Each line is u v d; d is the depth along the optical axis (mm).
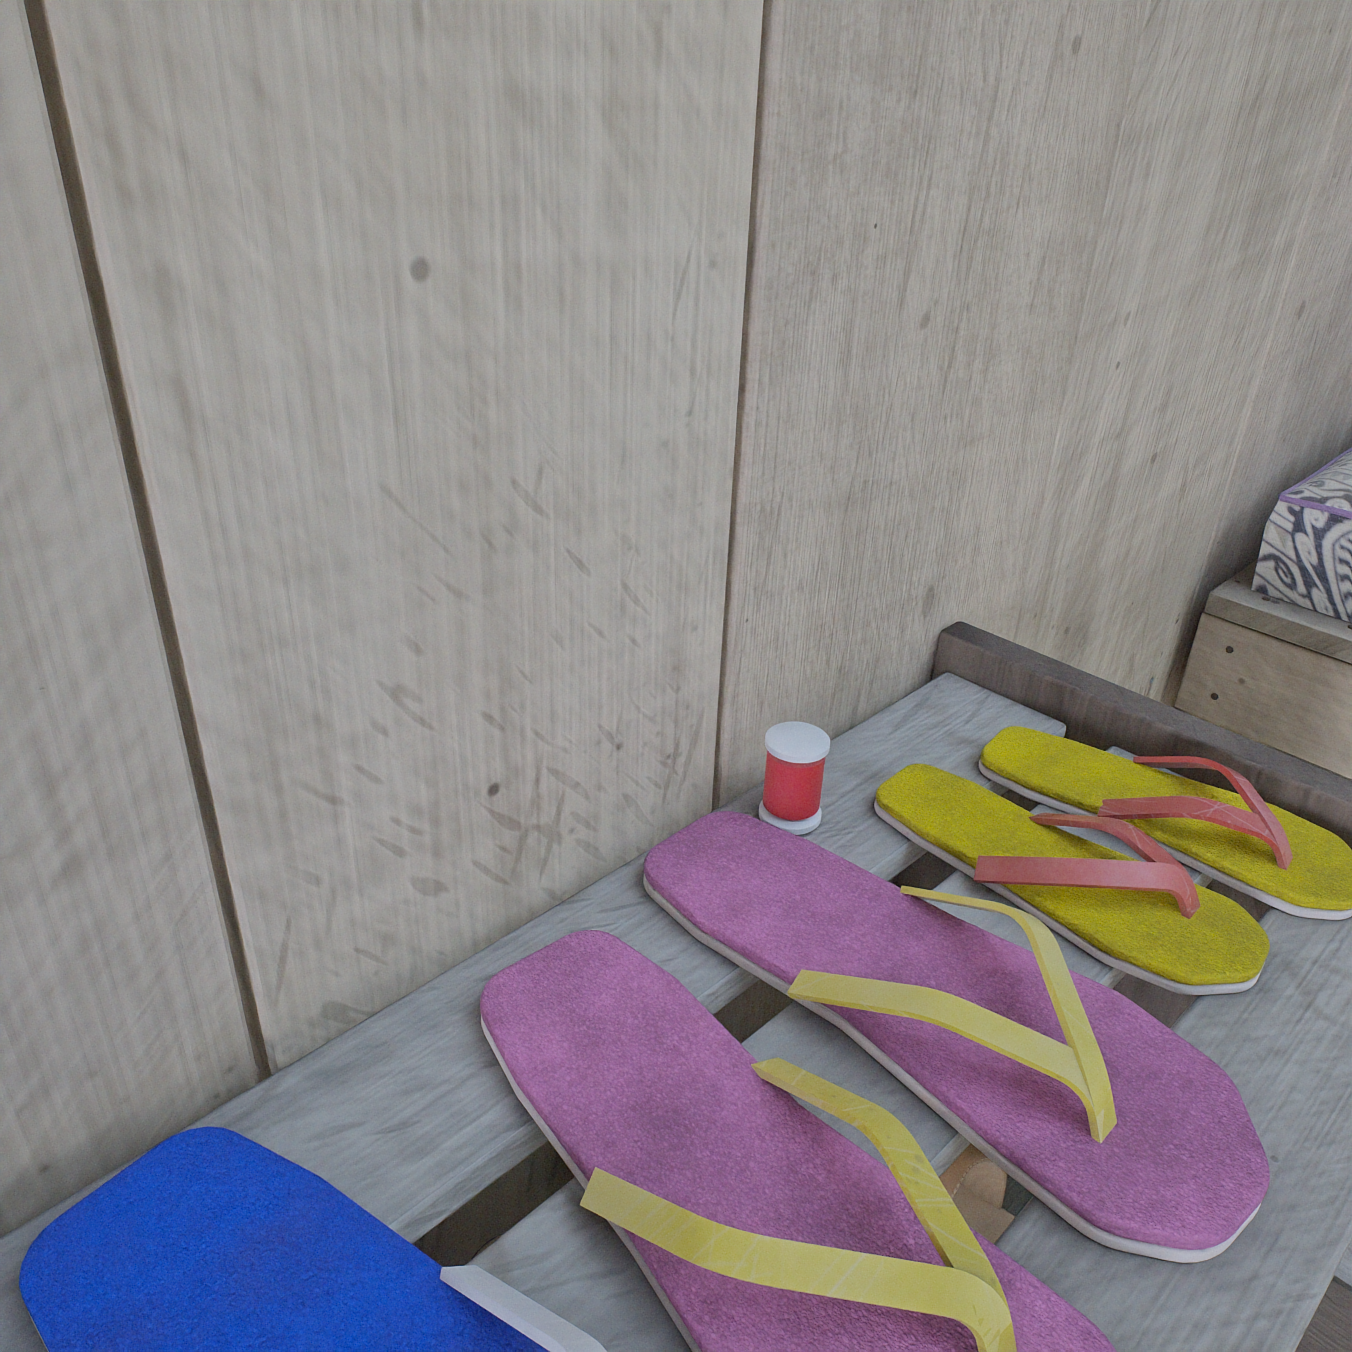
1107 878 463
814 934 449
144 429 298
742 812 538
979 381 591
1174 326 745
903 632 637
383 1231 333
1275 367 921
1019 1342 312
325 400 331
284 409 323
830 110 435
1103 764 564
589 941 441
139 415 296
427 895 442
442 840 436
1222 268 765
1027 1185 366
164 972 367
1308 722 948
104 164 268
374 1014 424
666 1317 328
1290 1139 389
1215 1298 339
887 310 510
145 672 323
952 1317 300
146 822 342
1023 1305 321
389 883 425
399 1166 368
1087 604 822
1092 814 538
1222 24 634
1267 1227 360
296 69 290
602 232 380
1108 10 546
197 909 367
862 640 607
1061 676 618
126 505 302
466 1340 307
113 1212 336
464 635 405
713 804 575
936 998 388
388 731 396
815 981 422
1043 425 663
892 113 461
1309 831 522
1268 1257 351
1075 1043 375
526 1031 401
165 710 332
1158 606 937
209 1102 402
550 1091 379
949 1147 384
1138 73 589
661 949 457
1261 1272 346
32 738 307
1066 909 470
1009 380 614
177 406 301
